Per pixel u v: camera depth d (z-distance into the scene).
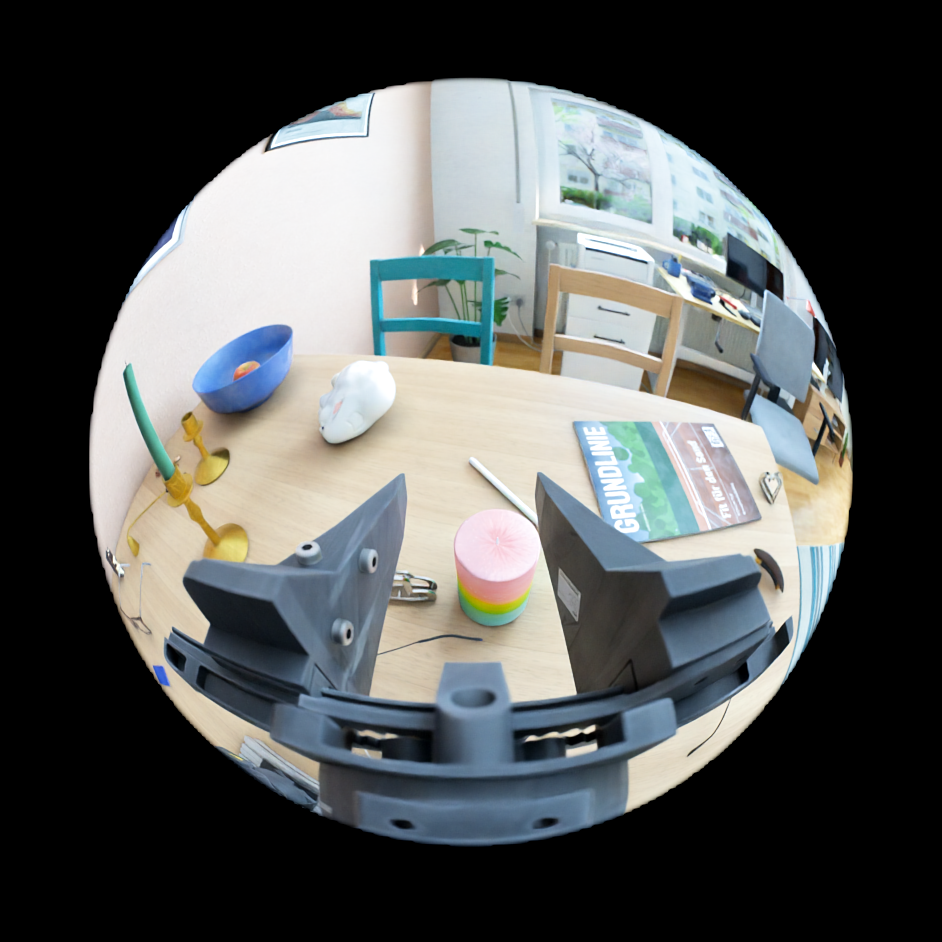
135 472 0.447
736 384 1.994
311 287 0.986
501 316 1.522
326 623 0.065
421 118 1.059
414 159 1.258
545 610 0.334
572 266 1.692
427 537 0.399
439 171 1.488
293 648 0.054
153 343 0.433
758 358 0.942
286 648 0.055
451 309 2.192
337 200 0.910
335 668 0.066
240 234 0.577
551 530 0.107
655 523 0.392
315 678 0.055
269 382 0.540
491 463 0.475
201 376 0.544
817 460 1.453
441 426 0.528
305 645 0.055
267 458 0.493
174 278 0.415
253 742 0.175
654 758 0.187
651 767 0.177
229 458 0.493
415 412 0.552
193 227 0.369
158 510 0.412
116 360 0.293
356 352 1.384
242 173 0.393
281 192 0.630
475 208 1.651
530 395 0.576
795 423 1.002
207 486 0.453
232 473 0.472
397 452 0.493
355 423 0.483
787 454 0.871
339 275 1.114
